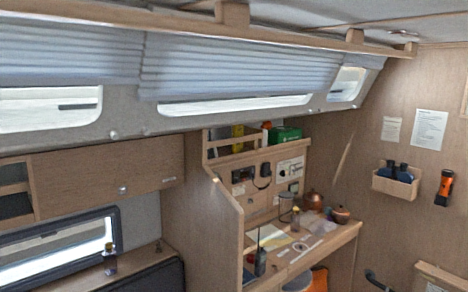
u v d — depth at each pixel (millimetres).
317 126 2137
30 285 1267
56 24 581
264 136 1944
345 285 2122
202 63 865
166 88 840
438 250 1645
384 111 1762
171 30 566
